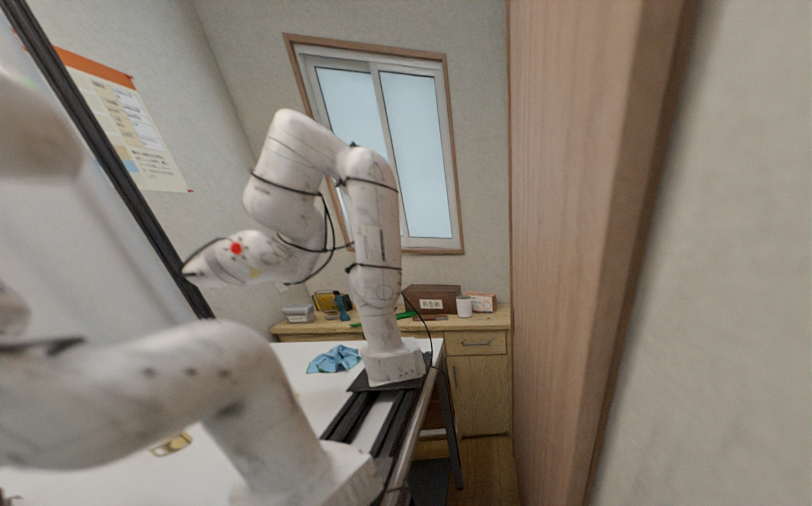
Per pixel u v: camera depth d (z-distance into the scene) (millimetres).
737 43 155
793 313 134
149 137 865
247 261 473
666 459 242
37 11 657
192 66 1009
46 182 211
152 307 800
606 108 225
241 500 327
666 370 235
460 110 1290
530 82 543
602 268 254
